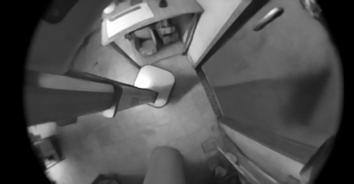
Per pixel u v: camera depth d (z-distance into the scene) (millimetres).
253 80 498
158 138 1093
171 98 1151
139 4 388
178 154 1040
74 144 825
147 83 870
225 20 374
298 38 141
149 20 389
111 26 353
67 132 814
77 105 97
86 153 866
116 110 229
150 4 397
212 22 471
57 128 740
